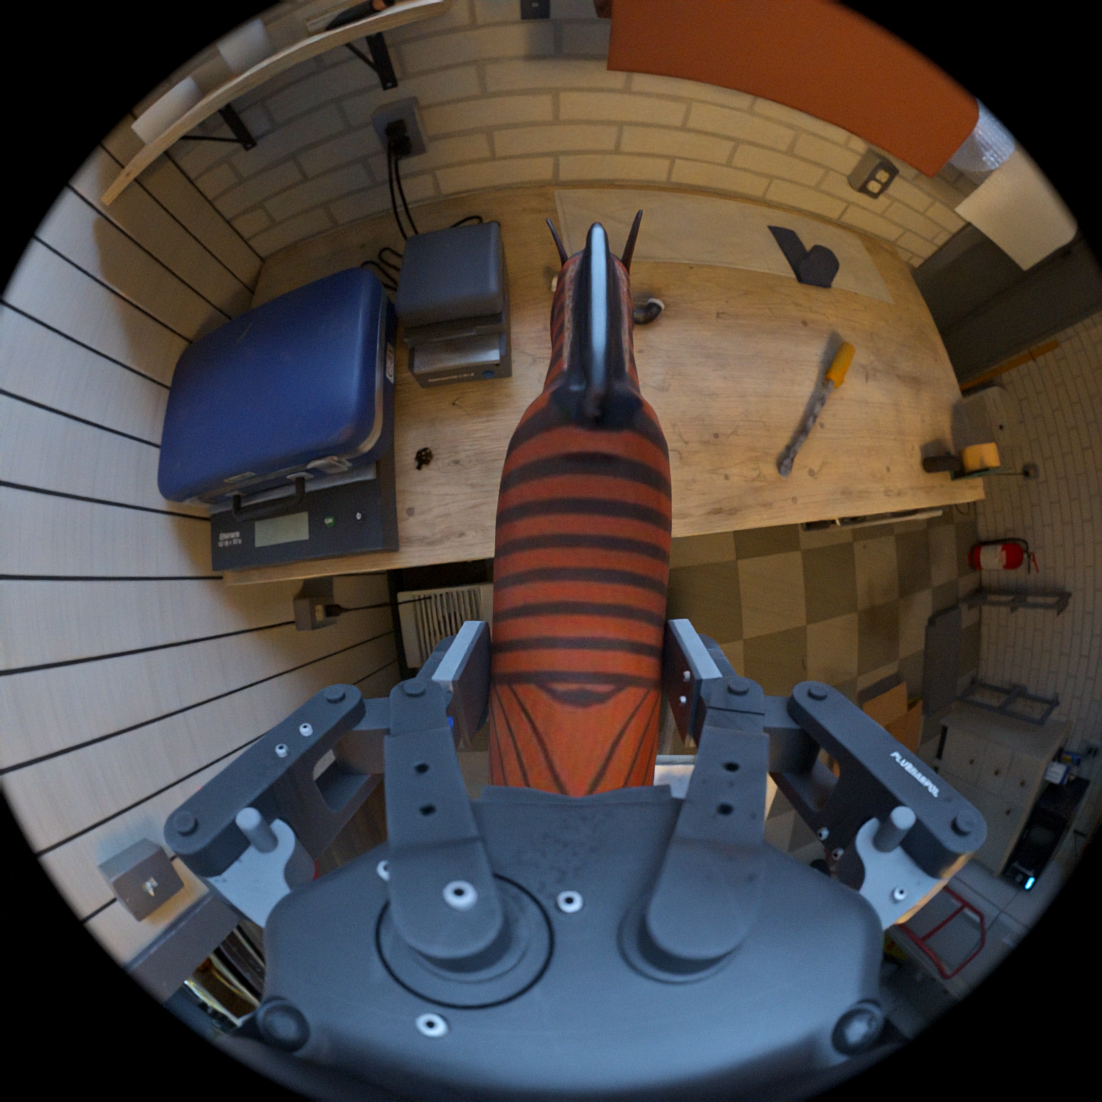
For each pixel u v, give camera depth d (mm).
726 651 1393
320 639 810
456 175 494
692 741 91
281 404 344
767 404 522
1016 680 1035
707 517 512
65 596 182
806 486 516
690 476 515
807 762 70
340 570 504
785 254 538
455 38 187
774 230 540
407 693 79
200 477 340
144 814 207
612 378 96
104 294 177
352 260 534
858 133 162
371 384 368
